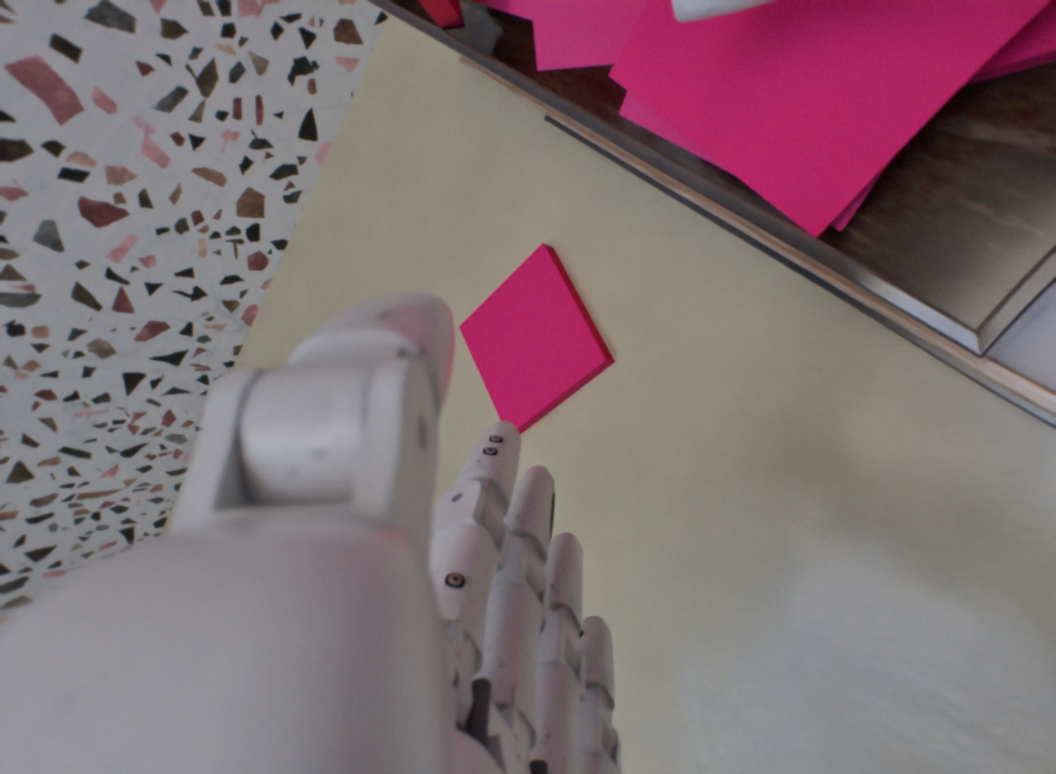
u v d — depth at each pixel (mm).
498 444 149
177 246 465
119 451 571
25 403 486
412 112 413
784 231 168
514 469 149
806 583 242
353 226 455
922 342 194
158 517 666
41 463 533
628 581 294
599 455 306
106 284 454
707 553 268
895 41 140
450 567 109
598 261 311
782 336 250
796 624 243
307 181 489
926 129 166
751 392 258
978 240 158
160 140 407
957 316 160
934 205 164
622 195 303
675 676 276
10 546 581
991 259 156
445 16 241
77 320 461
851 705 230
